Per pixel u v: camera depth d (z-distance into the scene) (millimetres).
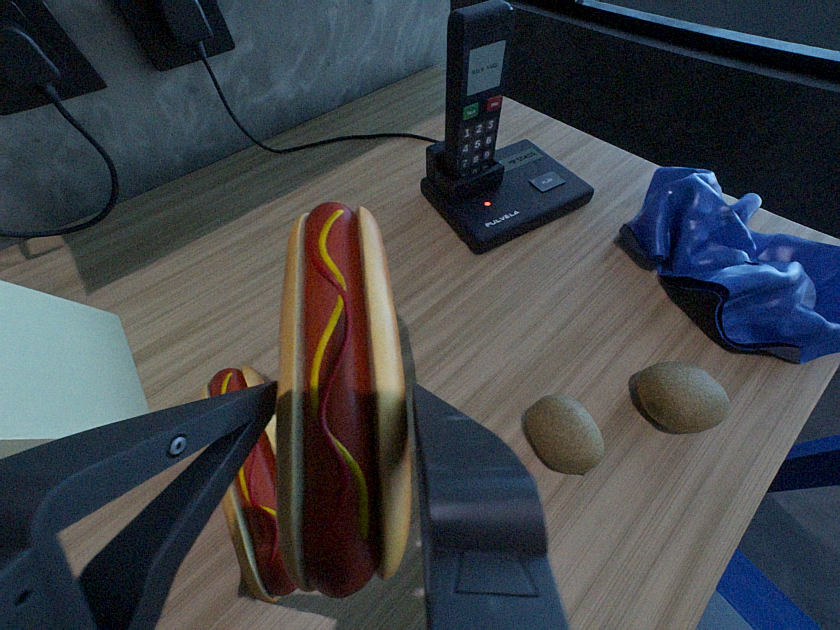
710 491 232
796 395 265
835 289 287
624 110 1444
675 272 317
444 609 53
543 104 1695
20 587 62
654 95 1340
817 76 1085
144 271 360
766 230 358
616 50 1352
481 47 267
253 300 334
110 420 245
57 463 72
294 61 458
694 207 301
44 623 66
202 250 374
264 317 323
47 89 318
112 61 354
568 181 381
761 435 250
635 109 1412
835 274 297
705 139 1299
